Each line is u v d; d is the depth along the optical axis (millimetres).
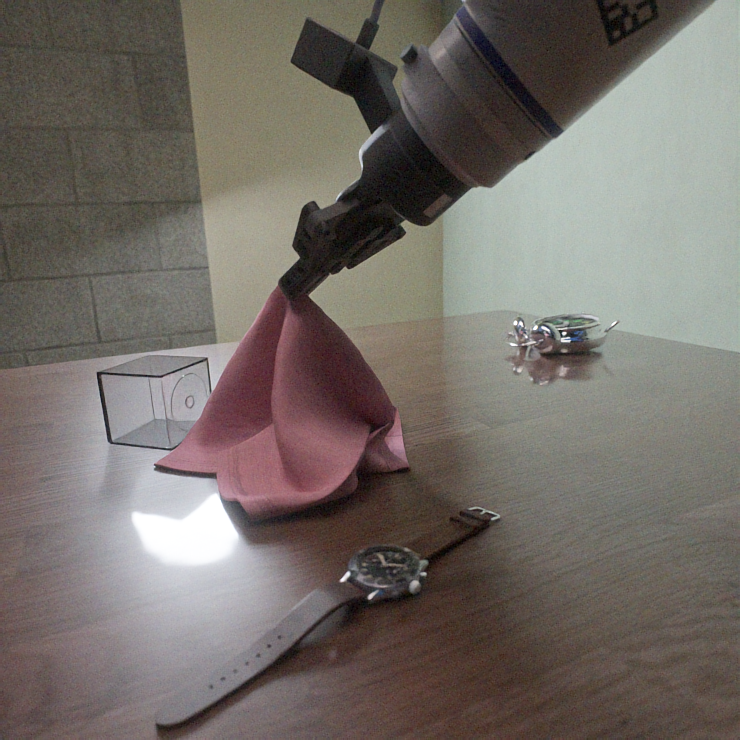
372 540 378
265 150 1763
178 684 264
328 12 1749
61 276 1615
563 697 248
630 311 1349
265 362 500
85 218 1608
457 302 2046
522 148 351
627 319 1360
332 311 1967
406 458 503
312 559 360
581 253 1466
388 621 300
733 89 1060
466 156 350
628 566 339
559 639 282
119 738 237
